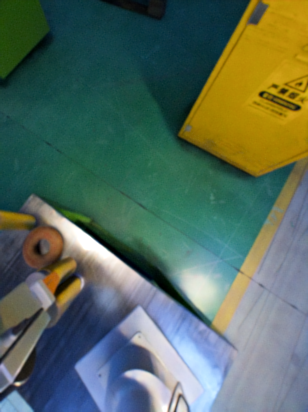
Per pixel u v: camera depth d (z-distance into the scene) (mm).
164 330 390
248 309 1044
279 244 1116
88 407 368
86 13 1813
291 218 1147
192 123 1122
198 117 1052
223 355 370
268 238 1129
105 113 1484
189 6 1704
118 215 1256
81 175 1361
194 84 1475
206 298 1078
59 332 408
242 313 1042
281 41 578
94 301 418
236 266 1107
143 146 1374
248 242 1135
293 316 1016
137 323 388
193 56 1549
